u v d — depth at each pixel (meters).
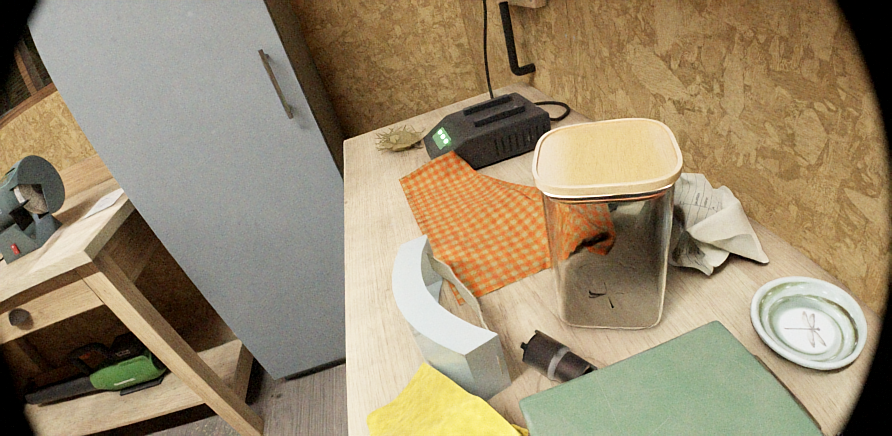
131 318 0.982
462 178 0.641
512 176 0.616
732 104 0.389
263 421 1.387
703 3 0.375
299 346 1.379
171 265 1.574
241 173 1.022
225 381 1.326
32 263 0.870
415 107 1.453
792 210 0.354
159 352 1.059
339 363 1.537
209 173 1.003
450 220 0.559
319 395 1.435
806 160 0.321
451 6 1.299
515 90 0.935
